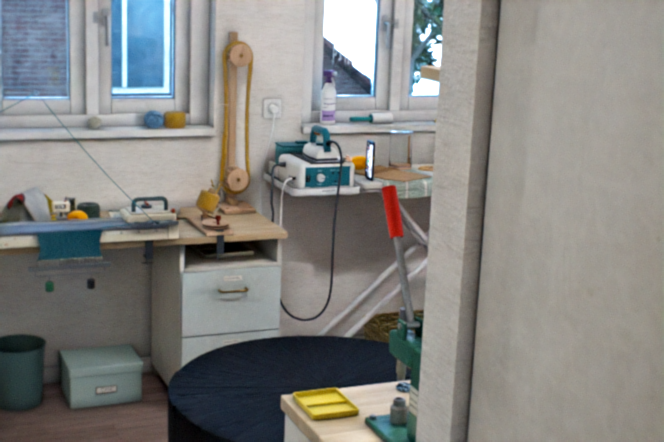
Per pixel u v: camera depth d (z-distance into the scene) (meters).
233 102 4.607
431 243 1.569
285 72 4.727
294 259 4.950
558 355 1.324
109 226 4.004
